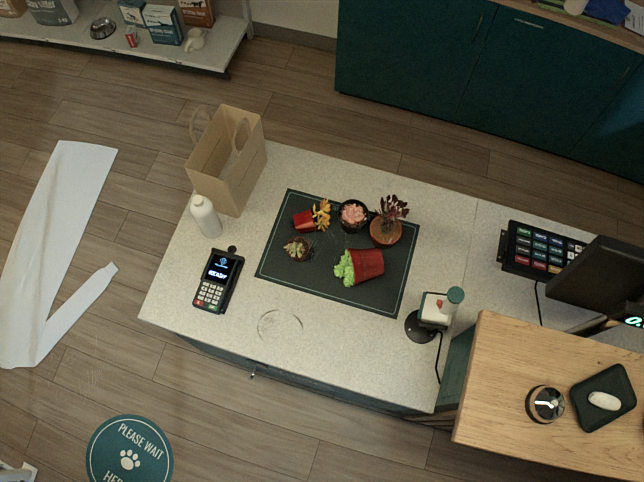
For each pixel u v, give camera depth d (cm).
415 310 127.2
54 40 256.5
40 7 245.3
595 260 79.3
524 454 86.1
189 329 126.5
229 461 181.1
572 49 167.7
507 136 230.2
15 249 216.4
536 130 218.3
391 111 247.2
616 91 176.9
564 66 177.0
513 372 92.6
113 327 202.5
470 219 139.1
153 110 248.5
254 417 188.2
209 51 246.8
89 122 246.3
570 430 87.5
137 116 247.1
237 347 124.7
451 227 138.1
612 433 86.8
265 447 183.5
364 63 217.1
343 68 224.8
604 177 232.4
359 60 216.3
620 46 156.5
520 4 158.6
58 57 267.3
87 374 194.1
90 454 180.6
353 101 249.7
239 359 165.7
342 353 124.0
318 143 239.2
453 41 187.3
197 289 130.0
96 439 183.2
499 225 138.3
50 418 186.0
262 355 123.9
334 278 131.9
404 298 129.8
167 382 193.4
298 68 259.0
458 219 139.1
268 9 248.0
